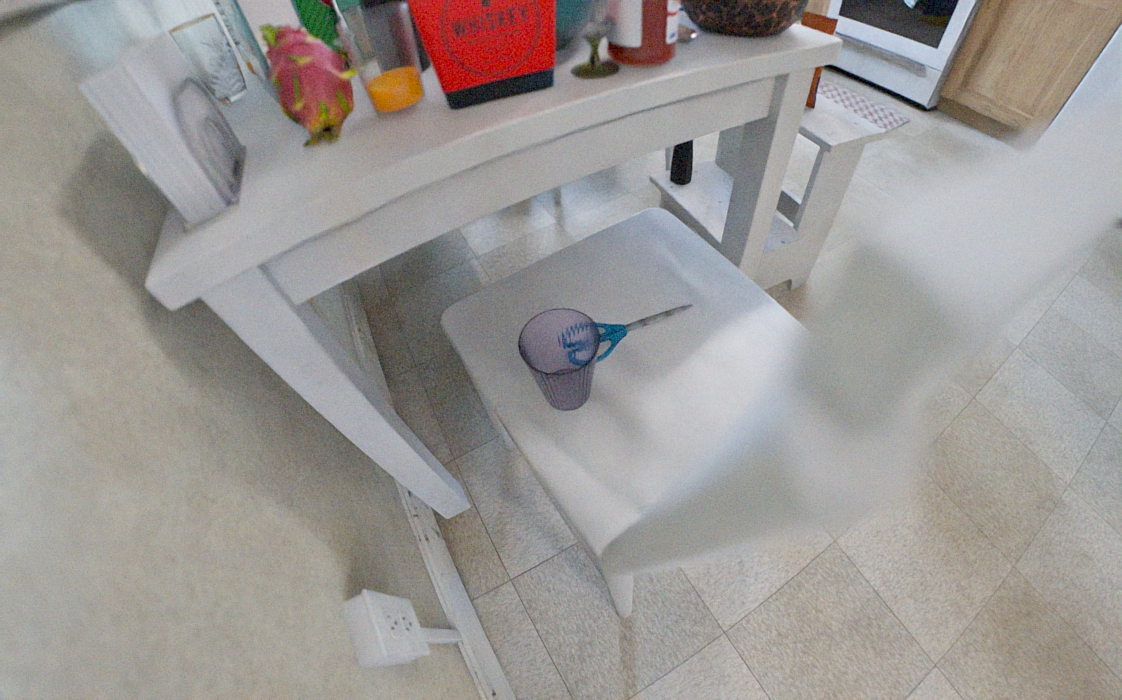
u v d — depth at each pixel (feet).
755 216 2.195
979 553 2.331
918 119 5.979
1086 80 3.817
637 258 2.132
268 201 1.014
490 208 1.435
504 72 1.146
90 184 0.846
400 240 1.336
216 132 1.103
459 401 3.463
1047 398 2.918
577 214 4.781
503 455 3.158
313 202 0.978
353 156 1.098
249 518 0.999
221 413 1.097
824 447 0.184
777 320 1.837
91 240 0.797
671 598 2.471
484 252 4.525
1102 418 2.734
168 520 0.720
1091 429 2.696
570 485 1.487
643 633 2.361
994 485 2.580
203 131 0.971
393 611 1.325
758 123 1.848
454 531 2.835
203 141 0.980
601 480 1.488
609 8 1.183
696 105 1.545
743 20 1.385
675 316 1.895
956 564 2.320
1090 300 3.487
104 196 0.890
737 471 0.237
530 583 2.599
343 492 1.729
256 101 1.615
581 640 2.366
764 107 1.729
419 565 2.180
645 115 1.469
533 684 2.228
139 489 0.682
